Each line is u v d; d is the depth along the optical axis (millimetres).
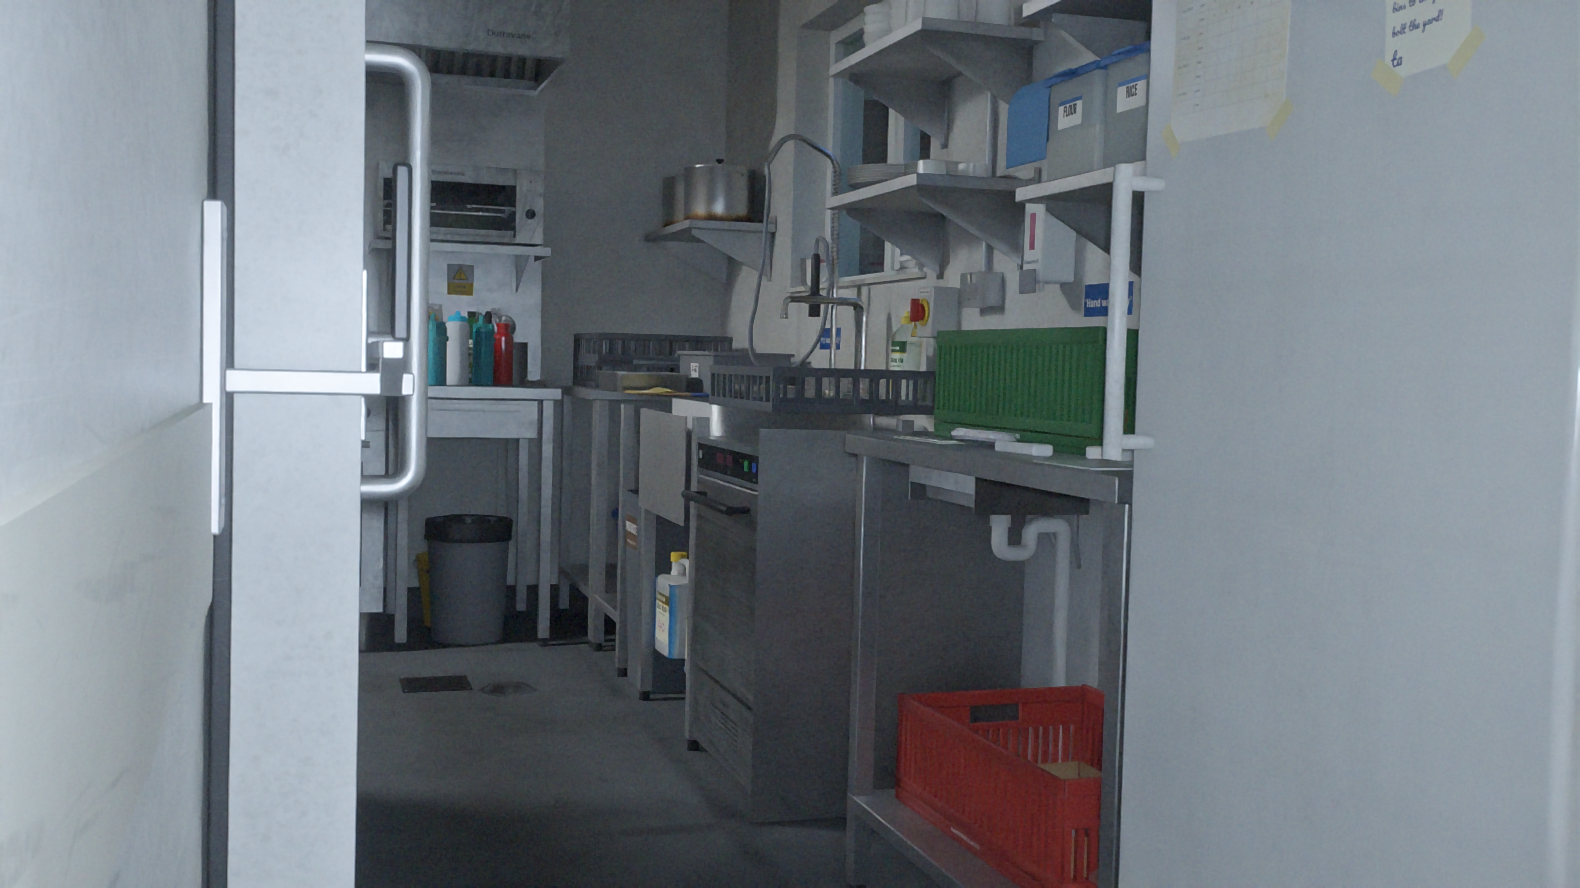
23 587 296
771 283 5411
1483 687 1276
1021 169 3528
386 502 5711
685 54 5960
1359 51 1433
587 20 5837
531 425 5197
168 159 680
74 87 404
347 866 1001
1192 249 1695
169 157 685
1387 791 1386
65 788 353
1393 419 1382
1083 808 2276
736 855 3098
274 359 969
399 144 5652
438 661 4960
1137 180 1740
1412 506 1357
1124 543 1916
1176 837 1715
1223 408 1635
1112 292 1743
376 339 1097
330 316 978
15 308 323
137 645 502
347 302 981
